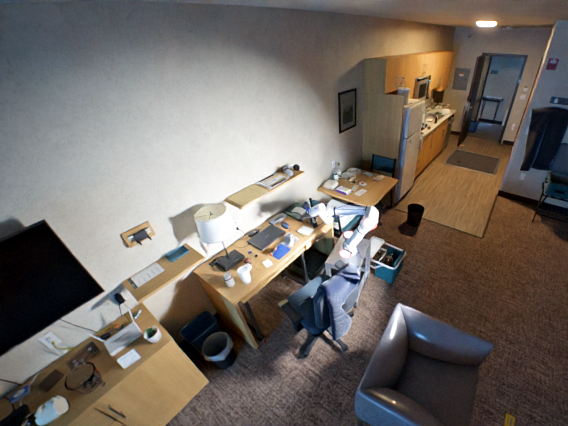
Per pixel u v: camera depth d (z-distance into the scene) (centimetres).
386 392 142.1
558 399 190.3
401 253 284.3
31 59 103.9
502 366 214.1
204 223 180.9
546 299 268.1
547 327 241.6
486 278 294.9
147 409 159.0
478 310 260.6
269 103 227.1
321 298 164.1
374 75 328.3
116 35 127.1
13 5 93.6
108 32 123.9
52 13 104.4
